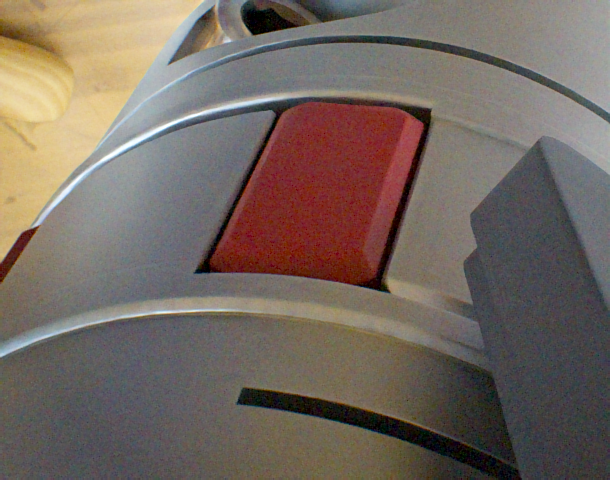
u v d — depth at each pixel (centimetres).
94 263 8.7
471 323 8.1
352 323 7.9
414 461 7.2
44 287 8.8
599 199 7.5
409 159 9.3
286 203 8.7
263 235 8.4
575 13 11.7
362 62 10.4
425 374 7.7
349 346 7.8
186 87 10.8
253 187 8.9
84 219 9.4
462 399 7.7
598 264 6.6
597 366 6.0
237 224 8.5
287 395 7.4
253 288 8.0
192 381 7.5
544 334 6.5
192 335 7.8
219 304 8.0
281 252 8.3
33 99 38.7
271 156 9.1
